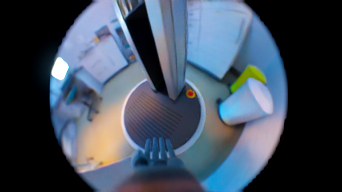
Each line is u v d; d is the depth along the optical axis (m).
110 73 1.029
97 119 0.587
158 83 0.357
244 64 0.439
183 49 0.138
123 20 0.064
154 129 0.247
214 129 0.392
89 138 0.401
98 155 0.288
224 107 0.375
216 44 0.364
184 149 0.186
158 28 0.067
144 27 0.128
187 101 0.298
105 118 0.584
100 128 0.503
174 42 0.101
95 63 0.656
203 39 0.431
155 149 0.128
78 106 0.589
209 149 0.316
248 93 0.164
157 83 0.350
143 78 0.870
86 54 0.417
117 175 0.056
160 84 0.371
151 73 0.274
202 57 0.597
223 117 0.378
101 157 0.284
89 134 0.439
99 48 0.553
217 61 0.468
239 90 0.242
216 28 0.256
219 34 0.276
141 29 0.126
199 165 0.261
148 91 0.370
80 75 0.435
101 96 0.872
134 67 1.163
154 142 0.151
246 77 0.285
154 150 0.124
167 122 0.257
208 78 0.695
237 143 0.202
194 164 0.275
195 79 0.712
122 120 0.285
